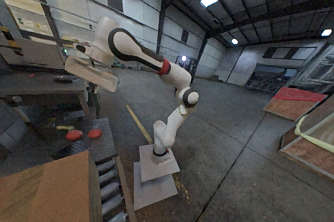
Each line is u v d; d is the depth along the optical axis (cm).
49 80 77.3
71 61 34.8
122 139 144.4
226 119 291.4
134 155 124.3
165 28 1058.1
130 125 177.8
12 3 522.4
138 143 143.4
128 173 103.7
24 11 553.1
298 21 992.0
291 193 118.7
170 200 89.8
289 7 813.3
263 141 217.2
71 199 25.8
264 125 306.8
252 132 246.8
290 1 784.2
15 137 86.3
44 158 49.5
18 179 27.4
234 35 1449.7
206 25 1282.5
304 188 128.5
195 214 84.3
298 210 103.0
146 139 153.8
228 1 859.3
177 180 106.9
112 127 163.8
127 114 209.9
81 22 695.0
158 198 88.5
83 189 28.1
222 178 119.1
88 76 38.1
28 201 24.1
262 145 201.8
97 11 711.7
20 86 59.3
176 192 95.4
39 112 125.9
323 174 149.5
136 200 84.3
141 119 202.8
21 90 56.3
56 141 59.2
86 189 28.3
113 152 59.9
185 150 148.6
